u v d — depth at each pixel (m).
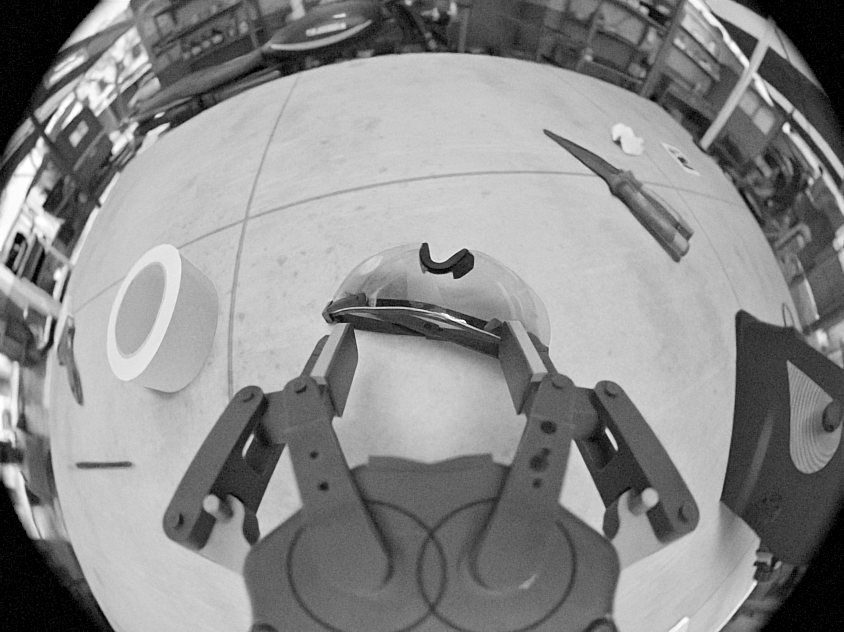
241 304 0.180
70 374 0.117
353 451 0.148
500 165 0.245
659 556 0.105
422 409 0.159
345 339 0.106
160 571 0.075
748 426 0.120
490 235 0.208
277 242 0.202
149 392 0.146
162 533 0.097
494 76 0.365
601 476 0.064
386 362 0.169
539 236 0.211
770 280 0.237
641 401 0.161
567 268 0.200
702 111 1.525
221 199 0.226
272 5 0.947
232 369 0.161
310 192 0.224
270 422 0.073
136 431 0.130
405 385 0.164
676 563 0.097
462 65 0.385
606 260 0.206
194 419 0.144
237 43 1.171
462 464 0.059
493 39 1.846
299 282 0.188
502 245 0.205
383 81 0.335
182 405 0.147
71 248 1.248
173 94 0.406
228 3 0.624
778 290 0.232
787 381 0.085
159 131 2.090
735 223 0.280
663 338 0.180
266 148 0.259
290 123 0.282
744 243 0.261
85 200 1.605
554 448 0.053
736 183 1.217
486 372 0.168
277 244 0.201
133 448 0.123
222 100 0.557
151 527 0.096
